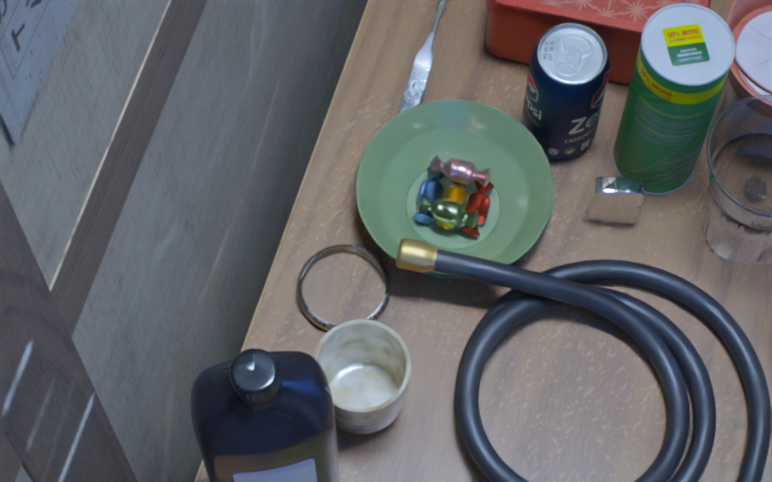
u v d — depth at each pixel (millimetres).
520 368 1313
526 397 1304
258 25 1201
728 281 1343
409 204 1362
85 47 847
